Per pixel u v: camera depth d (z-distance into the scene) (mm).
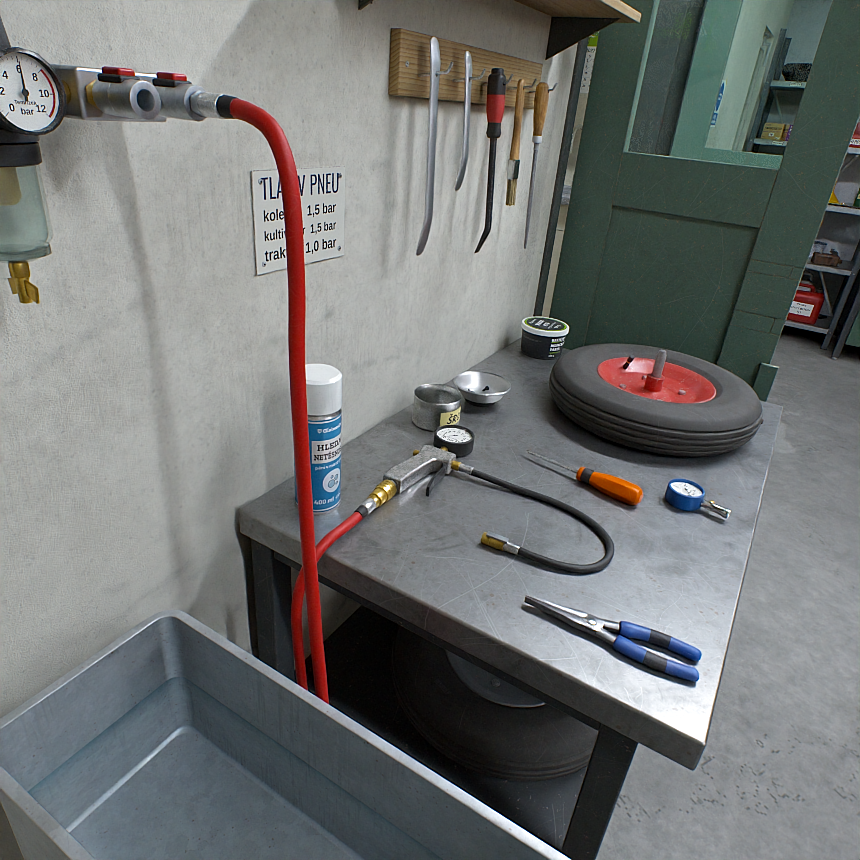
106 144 557
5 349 537
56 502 623
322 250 846
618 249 1541
